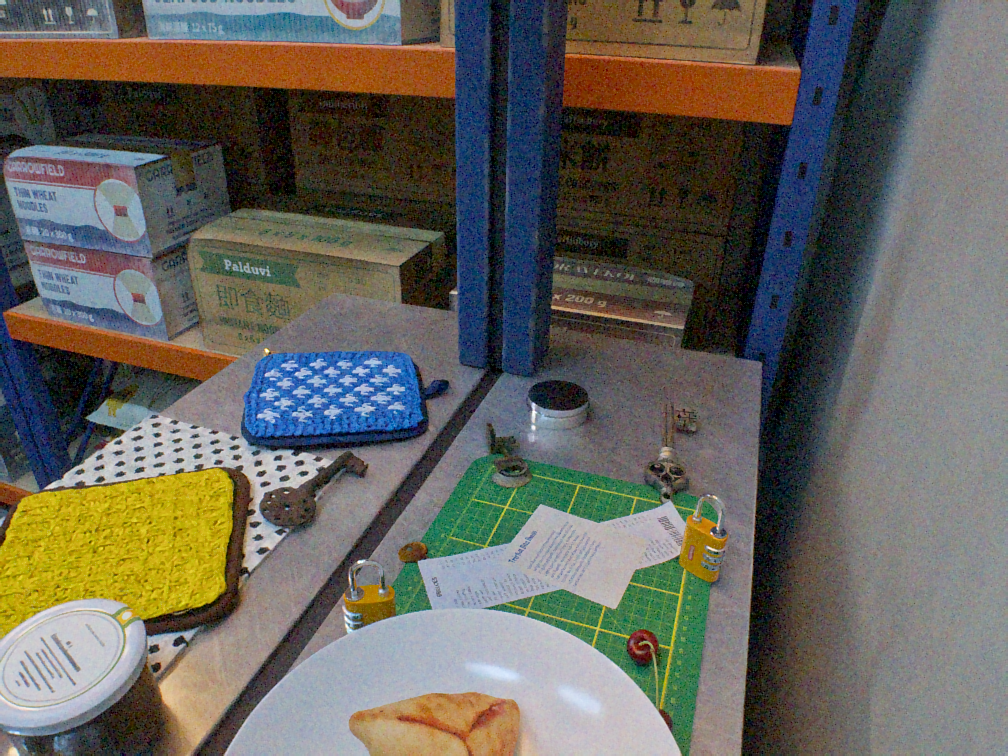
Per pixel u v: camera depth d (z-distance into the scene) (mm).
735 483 623
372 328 885
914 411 535
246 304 1100
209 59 903
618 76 754
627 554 538
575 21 755
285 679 390
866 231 860
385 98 1186
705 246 1137
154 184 1098
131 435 657
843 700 572
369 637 421
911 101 723
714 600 503
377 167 1251
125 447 641
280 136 1353
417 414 685
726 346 1222
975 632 354
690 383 780
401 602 493
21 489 1581
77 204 1120
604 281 1014
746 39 710
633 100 760
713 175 1080
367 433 662
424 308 942
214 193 1234
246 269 1067
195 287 1121
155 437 658
